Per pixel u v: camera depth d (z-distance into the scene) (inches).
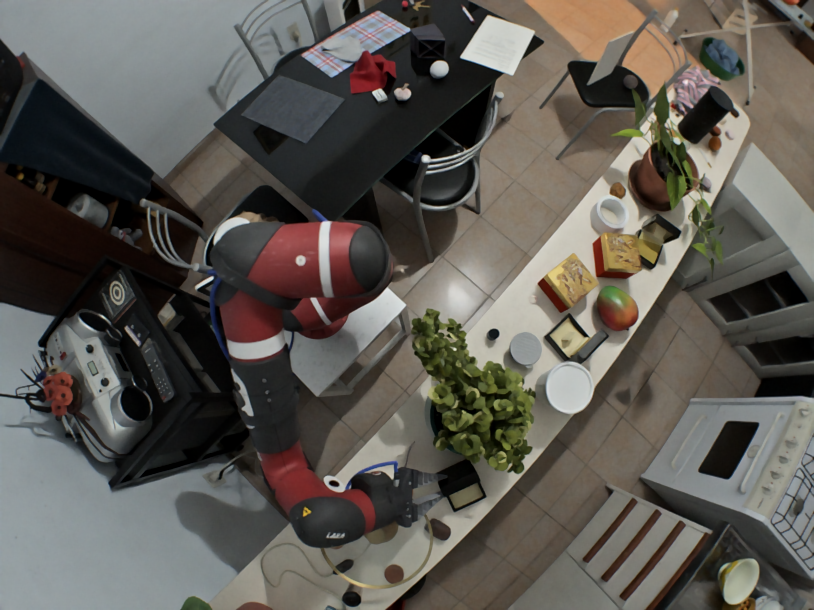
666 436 66.18
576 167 77.30
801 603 27.29
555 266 36.89
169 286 52.29
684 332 70.08
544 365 35.11
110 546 27.95
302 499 21.49
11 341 34.87
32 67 29.64
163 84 58.38
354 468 33.68
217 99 72.39
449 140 59.37
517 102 80.83
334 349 46.93
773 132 80.78
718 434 51.89
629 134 33.14
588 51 84.78
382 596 31.22
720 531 32.08
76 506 28.02
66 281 46.51
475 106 63.63
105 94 49.41
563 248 37.23
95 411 31.95
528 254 73.59
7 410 27.71
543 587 54.71
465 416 27.57
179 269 69.94
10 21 26.29
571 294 33.09
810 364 50.60
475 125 68.56
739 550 31.01
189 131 72.72
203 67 62.91
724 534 31.46
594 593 43.71
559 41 85.41
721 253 35.17
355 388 69.42
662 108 29.79
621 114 80.38
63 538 23.65
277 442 22.50
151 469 40.97
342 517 20.92
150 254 61.65
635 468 65.27
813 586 30.17
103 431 31.66
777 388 59.60
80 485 30.67
